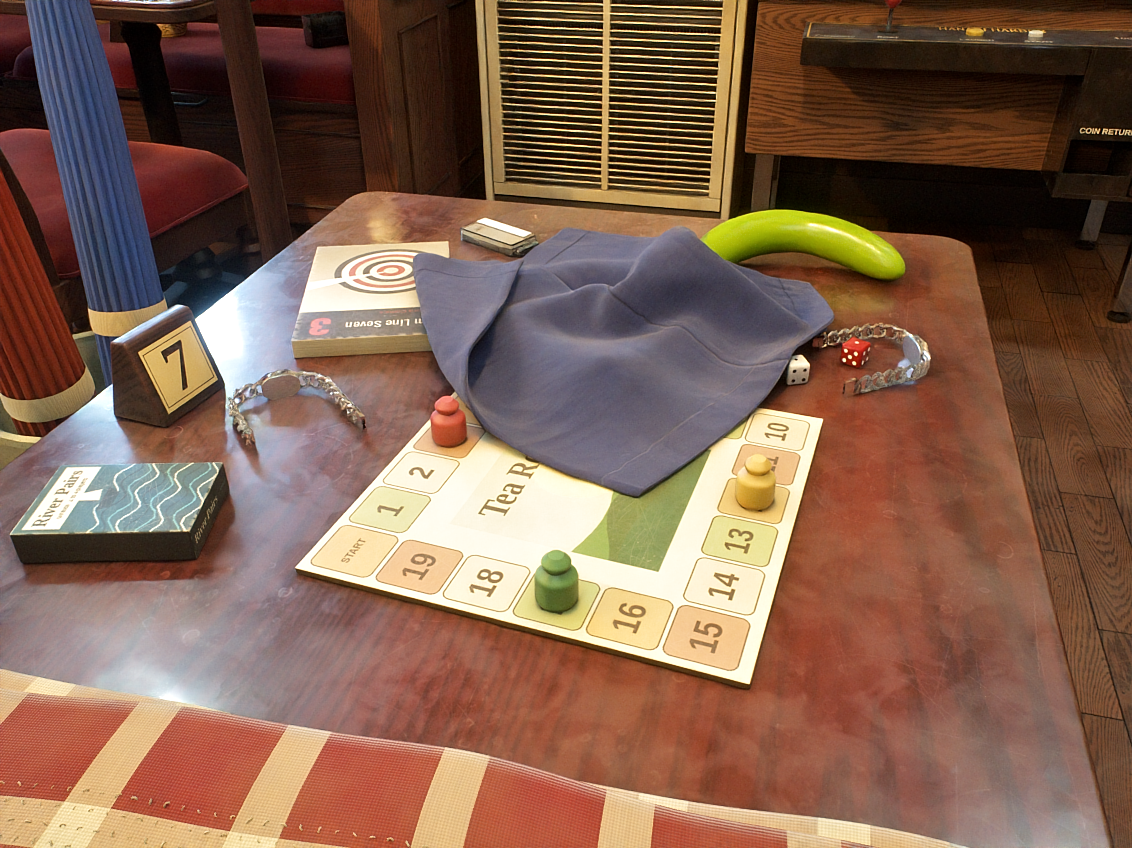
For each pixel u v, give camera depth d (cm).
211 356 67.7
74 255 138.0
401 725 43.7
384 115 193.2
